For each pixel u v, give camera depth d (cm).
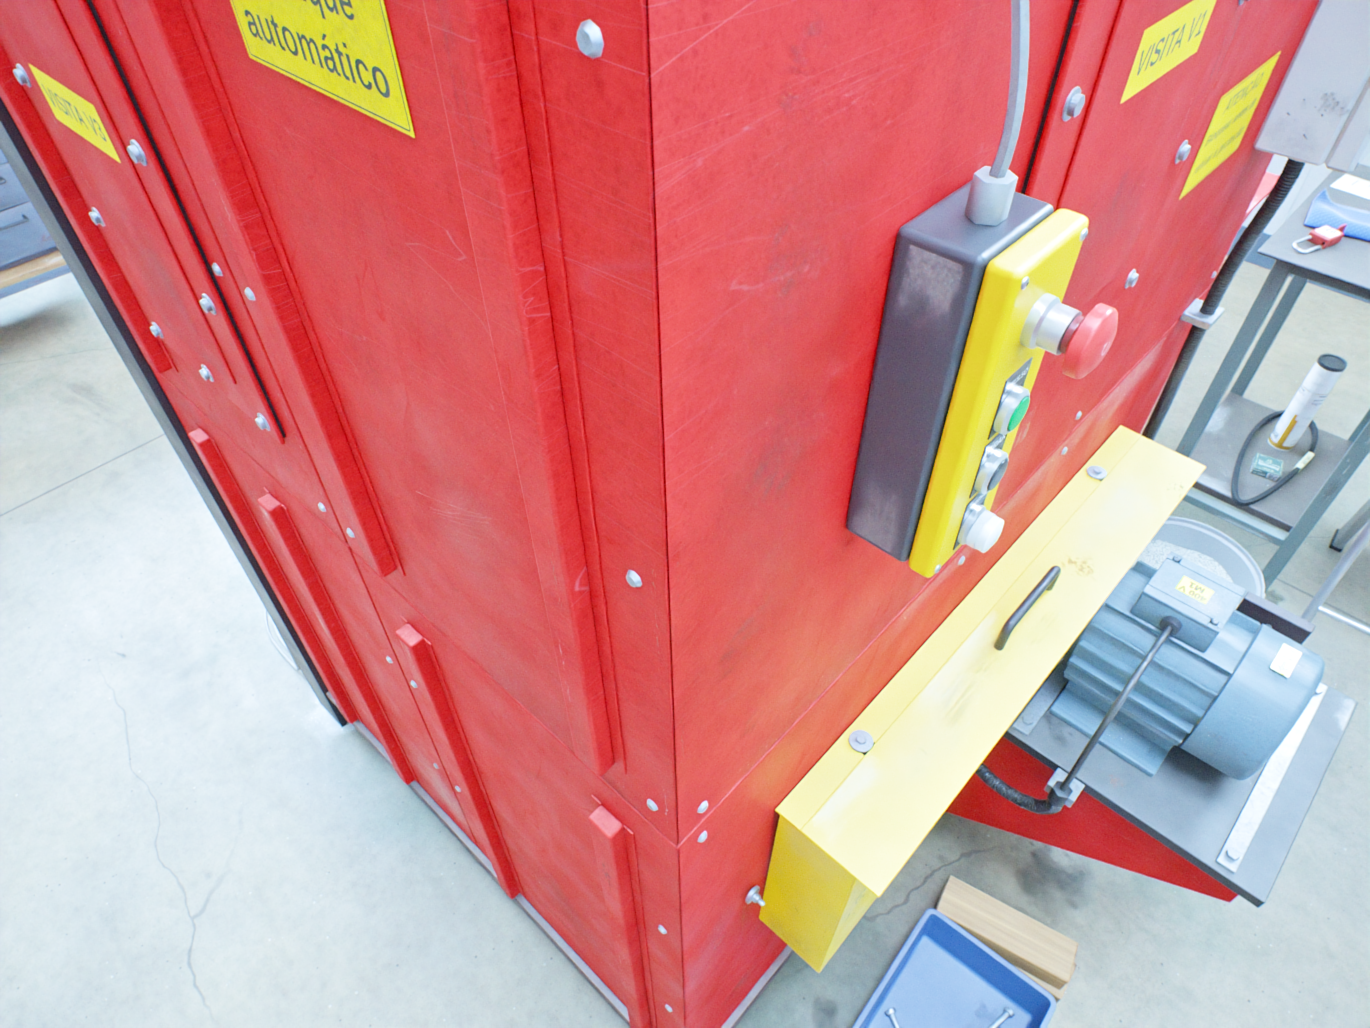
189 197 67.2
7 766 177.5
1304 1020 144.6
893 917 156.2
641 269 33.9
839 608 71.9
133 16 55.3
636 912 92.8
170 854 164.9
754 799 81.5
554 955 152.2
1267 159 112.9
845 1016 145.4
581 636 56.1
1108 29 52.0
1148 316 106.1
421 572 79.5
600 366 39.7
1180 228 95.6
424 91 37.5
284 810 170.7
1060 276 47.6
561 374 42.1
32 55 71.4
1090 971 149.9
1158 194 78.5
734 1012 131.5
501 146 33.4
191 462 129.7
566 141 32.8
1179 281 109.6
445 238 43.1
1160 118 66.9
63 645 197.9
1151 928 154.6
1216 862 115.4
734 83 31.6
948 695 97.8
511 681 78.4
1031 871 161.6
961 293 45.6
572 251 36.4
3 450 243.4
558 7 29.4
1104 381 105.7
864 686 91.7
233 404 95.2
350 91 41.6
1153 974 149.5
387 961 151.7
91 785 174.6
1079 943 153.0
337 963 151.5
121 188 74.6
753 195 35.7
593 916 111.5
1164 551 189.3
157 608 205.0
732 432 44.1
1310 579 208.7
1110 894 158.7
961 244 44.8
